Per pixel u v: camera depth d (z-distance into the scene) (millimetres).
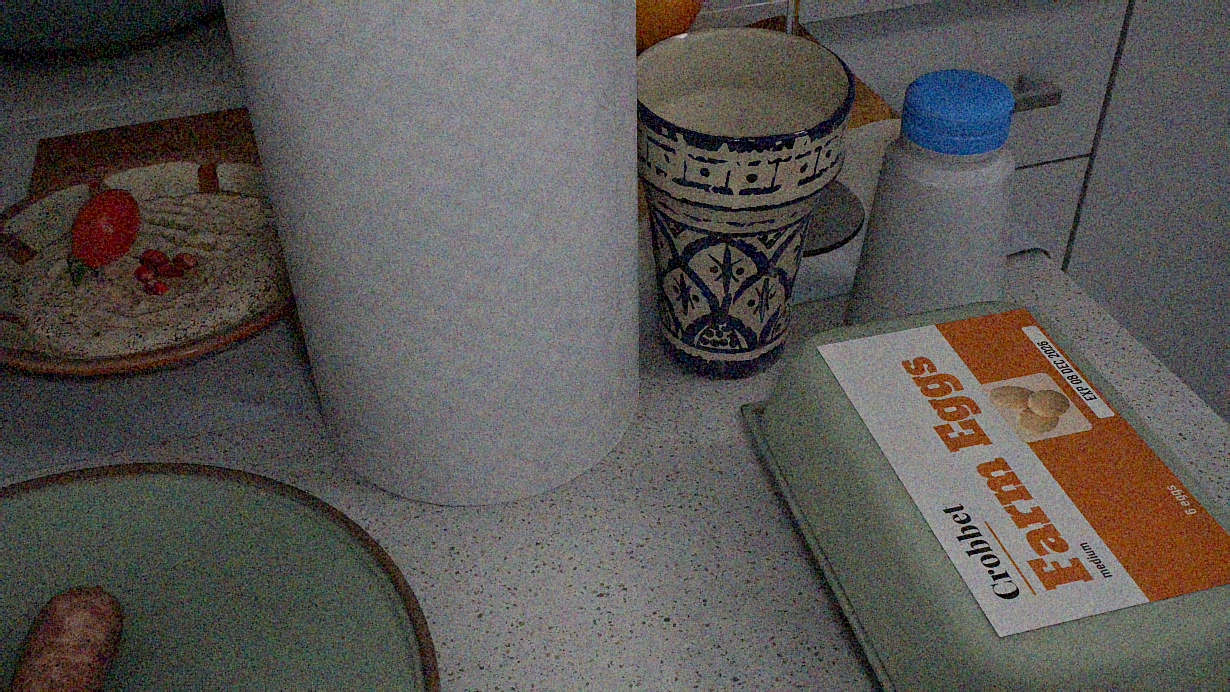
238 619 370
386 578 362
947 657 287
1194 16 898
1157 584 291
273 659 357
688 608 378
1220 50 926
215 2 730
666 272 443
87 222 484
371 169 330
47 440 451
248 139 637
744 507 412
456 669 363
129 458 443
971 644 282
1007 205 434
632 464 431
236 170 550
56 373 434
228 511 393
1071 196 972
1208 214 1034
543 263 360
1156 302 1084
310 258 367
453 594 386
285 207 362
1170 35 902
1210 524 306
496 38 308
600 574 391
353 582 366
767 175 388
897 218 437
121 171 548
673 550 398
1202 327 1126
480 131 323
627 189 380
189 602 376
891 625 312
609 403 421
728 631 371
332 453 441
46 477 399
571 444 414
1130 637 280
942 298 444
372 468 420
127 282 495
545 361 384
